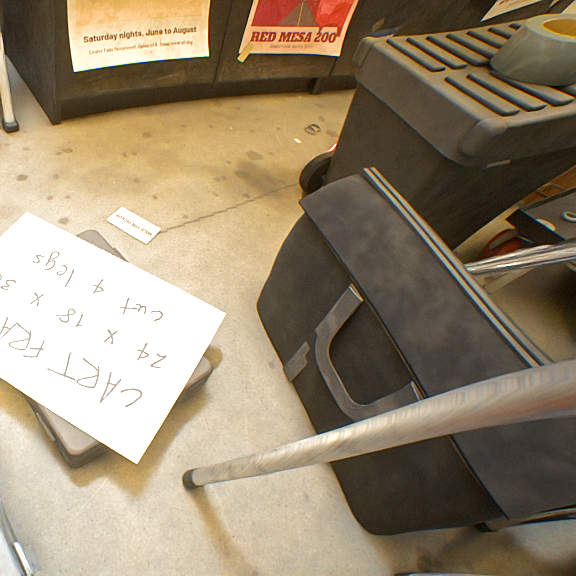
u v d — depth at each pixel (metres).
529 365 0.387
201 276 0.854
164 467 0.671
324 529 0.611
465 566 0.566
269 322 0.762
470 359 0.416
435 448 0.442
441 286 0.454
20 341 0.693
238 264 0.870
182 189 0.979
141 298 0.732
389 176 0.705
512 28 0.668
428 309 0.456
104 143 1.064
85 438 0.619
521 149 0.555
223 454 0.679
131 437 0.615
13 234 0.802
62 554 0.608
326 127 1.153
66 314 0.717
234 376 0.747
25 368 0.670
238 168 1.025
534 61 0.534
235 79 1.105
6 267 0.764
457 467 0.416
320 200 0.575
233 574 0.586
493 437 0.388
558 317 0.811
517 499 0.367
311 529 0.612
